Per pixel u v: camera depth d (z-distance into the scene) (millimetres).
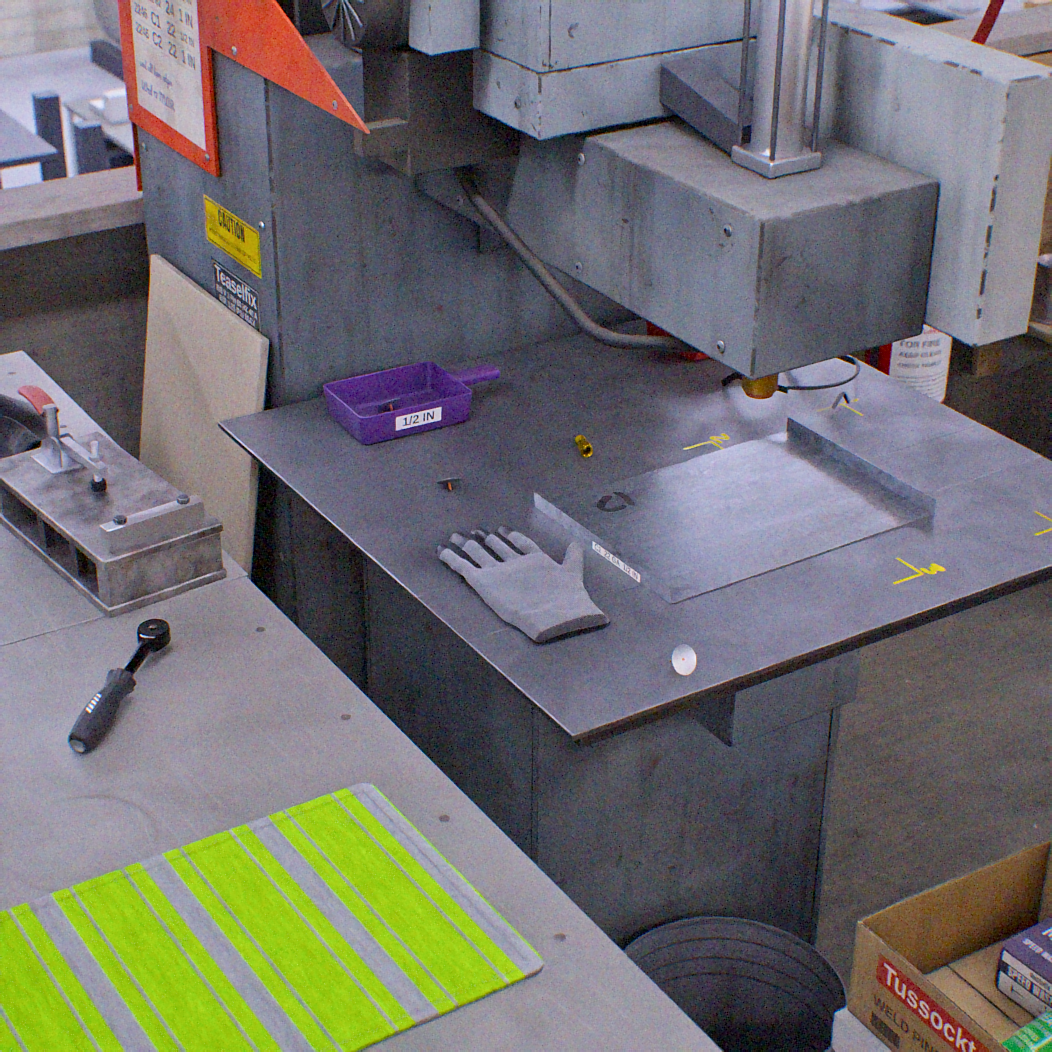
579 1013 1421
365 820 1613
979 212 1907
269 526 2582
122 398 2992
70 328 2899
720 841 2503
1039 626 3797
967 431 2373
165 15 2423
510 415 2409
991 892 2206
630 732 2330
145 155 2627
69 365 2923
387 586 2506
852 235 1907
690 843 2473
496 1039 1398
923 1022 2042
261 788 1658
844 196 1897
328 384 2395
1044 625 3800
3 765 1686
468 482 2254
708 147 2028
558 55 1993
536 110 2013
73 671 1815
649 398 2453
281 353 2408
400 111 2092
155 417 2714
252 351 2431
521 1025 1410
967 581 2060
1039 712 3540
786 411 2421
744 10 1913
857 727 3497
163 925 1498
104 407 2982
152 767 1684
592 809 2351
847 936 3008
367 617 2586
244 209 2388
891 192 1912
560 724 1830
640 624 1984
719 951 2499
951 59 1898
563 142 2097
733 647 1946
